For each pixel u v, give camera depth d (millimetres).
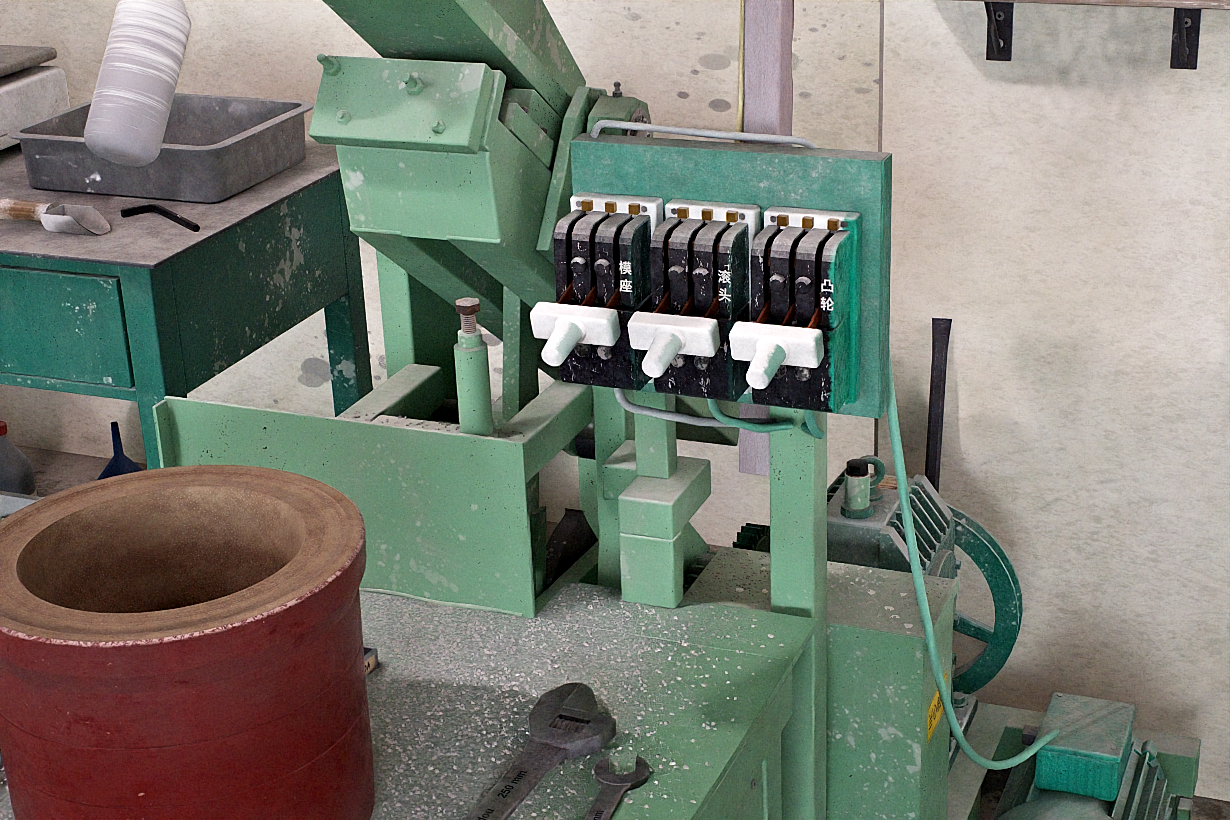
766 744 1523
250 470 1413
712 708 1503
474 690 1542
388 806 1395
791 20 1543
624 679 1549
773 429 1567
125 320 2105
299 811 1281
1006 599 2170
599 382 1547
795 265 1445
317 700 1270
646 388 1604
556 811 1379
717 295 1483
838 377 1478
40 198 2271
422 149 1537
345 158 1590
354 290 2474
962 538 2162
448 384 1874
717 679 1543
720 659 1573
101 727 1212
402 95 1538
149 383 2117
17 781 1280
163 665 1188
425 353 1822
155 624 1201
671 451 1659
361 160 1585
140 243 2087
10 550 1306
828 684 1771
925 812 1812
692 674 1552
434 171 1564
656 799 1391
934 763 1826
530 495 1843
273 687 1236
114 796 1233
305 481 1391
